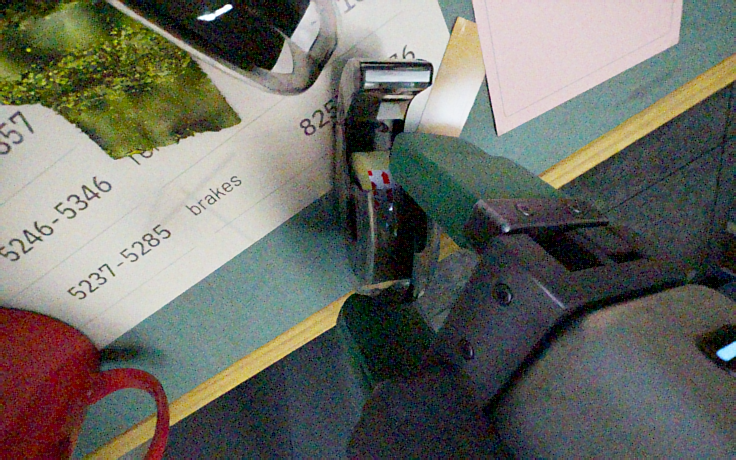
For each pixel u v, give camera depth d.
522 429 0.071
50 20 0.103
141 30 0.112
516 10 0.163
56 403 0.163
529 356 0.072
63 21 0.104
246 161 0.168
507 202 0.088
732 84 1.470
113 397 0.226
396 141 0.116
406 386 0.079
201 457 0.971
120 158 0.148
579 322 0.064
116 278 0.183
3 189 0.148
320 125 0.168
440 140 0.125
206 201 0.174
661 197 1.728
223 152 0.163
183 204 0.171
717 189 1.810
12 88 0.108
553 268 0.071
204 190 0.170
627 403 0.055
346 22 0.149
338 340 1.671
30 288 0.174
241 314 0.217
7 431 0.141
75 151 0.148
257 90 0.154
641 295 0.077
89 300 0.185
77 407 0.176
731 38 0.203
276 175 0.176
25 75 0.106
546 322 0.066
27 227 0.159
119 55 0.115
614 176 1.571
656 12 0.181
